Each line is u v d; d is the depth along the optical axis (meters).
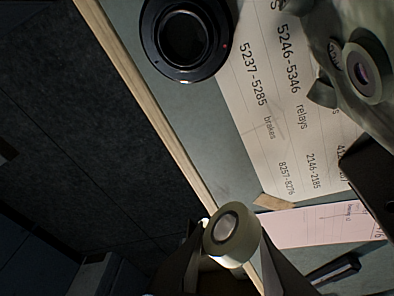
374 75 0.086
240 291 1.507
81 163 1.561
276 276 0.132
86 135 1.405
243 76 0.184
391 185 0.171
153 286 0.119
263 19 0.158
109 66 1.123
